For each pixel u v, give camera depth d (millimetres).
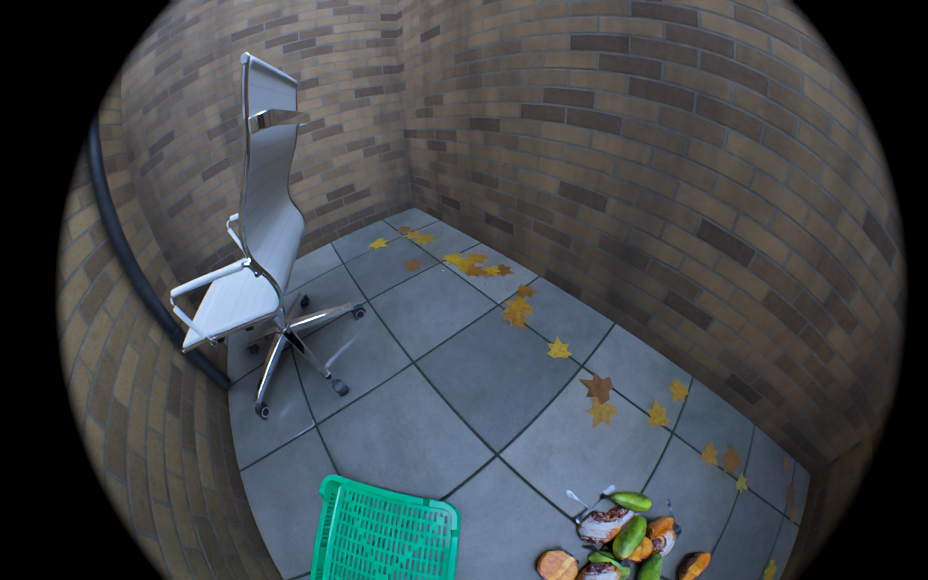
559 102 710
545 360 900
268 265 472
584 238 957
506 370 874
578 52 531
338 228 1610
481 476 598
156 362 281
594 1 347
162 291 410
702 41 224
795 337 344
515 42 647
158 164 369
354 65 999
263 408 640
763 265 416
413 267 1339
